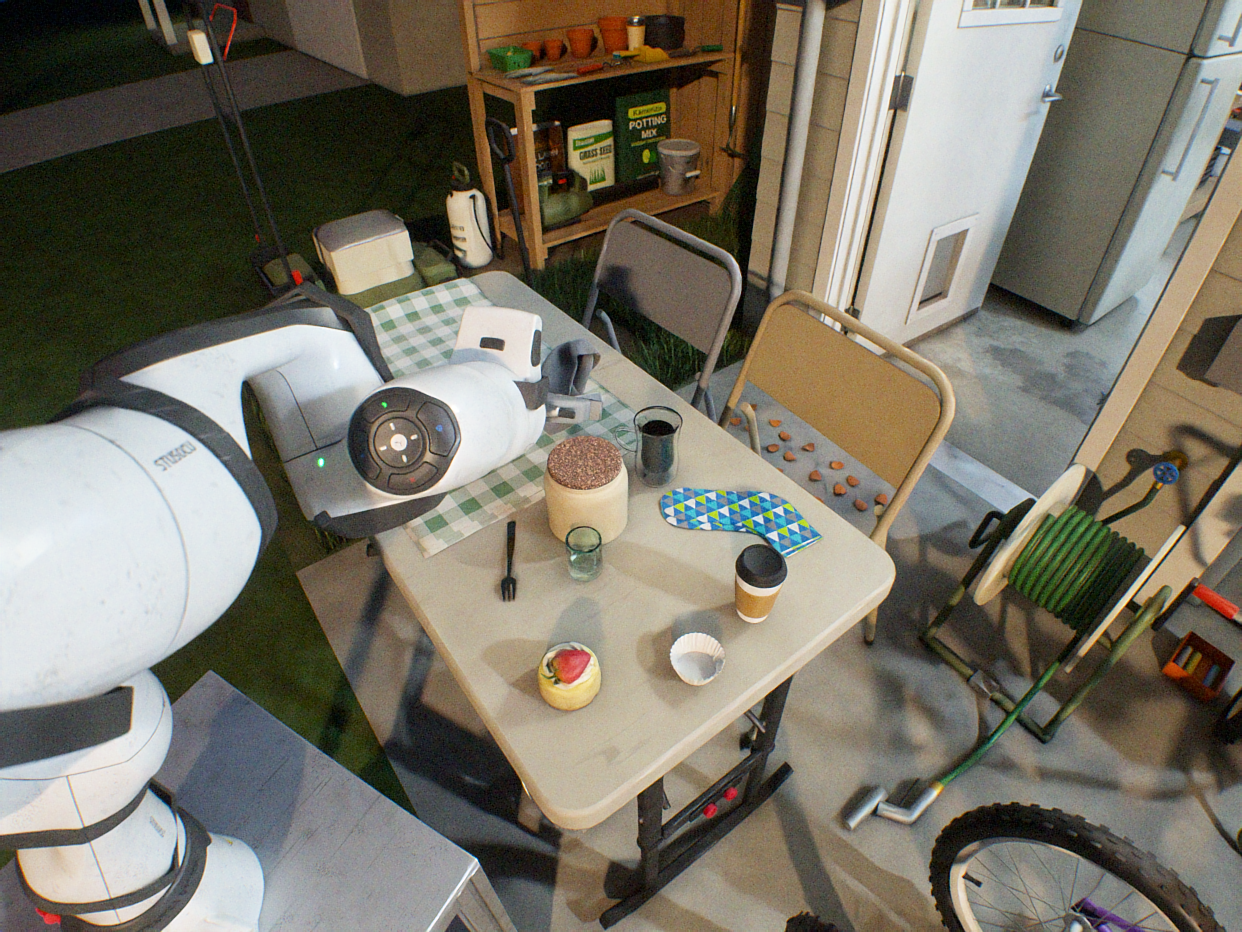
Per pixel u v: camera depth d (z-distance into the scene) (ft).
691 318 4.956
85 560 0.683
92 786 1.342
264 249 8.944
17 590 0.607
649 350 8.953
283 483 7.149
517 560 3.251
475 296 5.109
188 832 1.878
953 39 5.992
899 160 6.566
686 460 3.764
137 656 0.780
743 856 4.437
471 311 1.808
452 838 4.535
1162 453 5.236
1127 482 5.568
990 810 3.468
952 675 5.407
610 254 5.480
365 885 2.187
